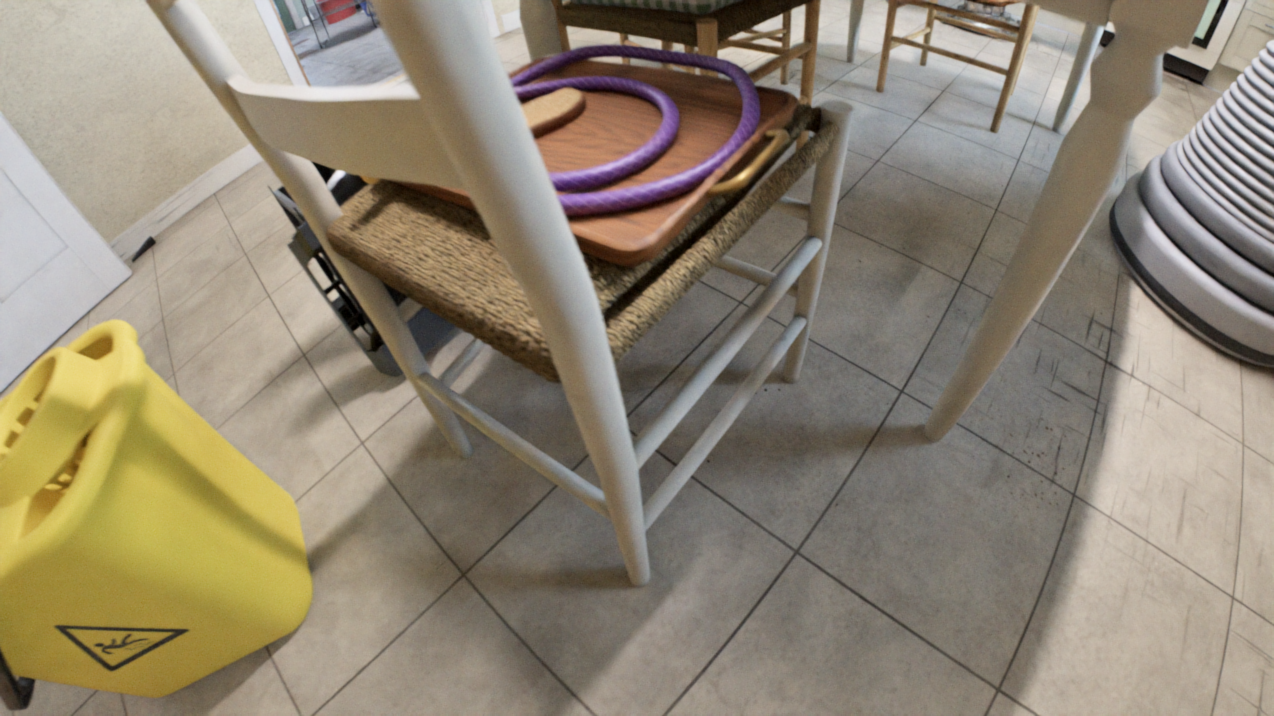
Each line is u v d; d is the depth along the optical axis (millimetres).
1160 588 488
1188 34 210
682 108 482
